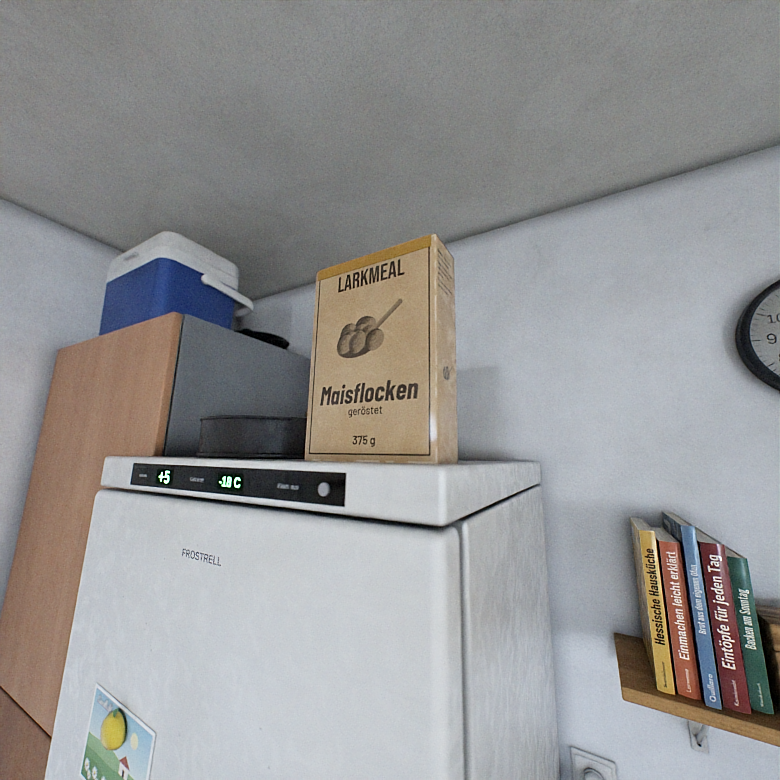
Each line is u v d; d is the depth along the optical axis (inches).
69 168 33.18
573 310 35.07
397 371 15.98
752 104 26.20
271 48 23.08
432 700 10.06
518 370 36.67
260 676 13.16
